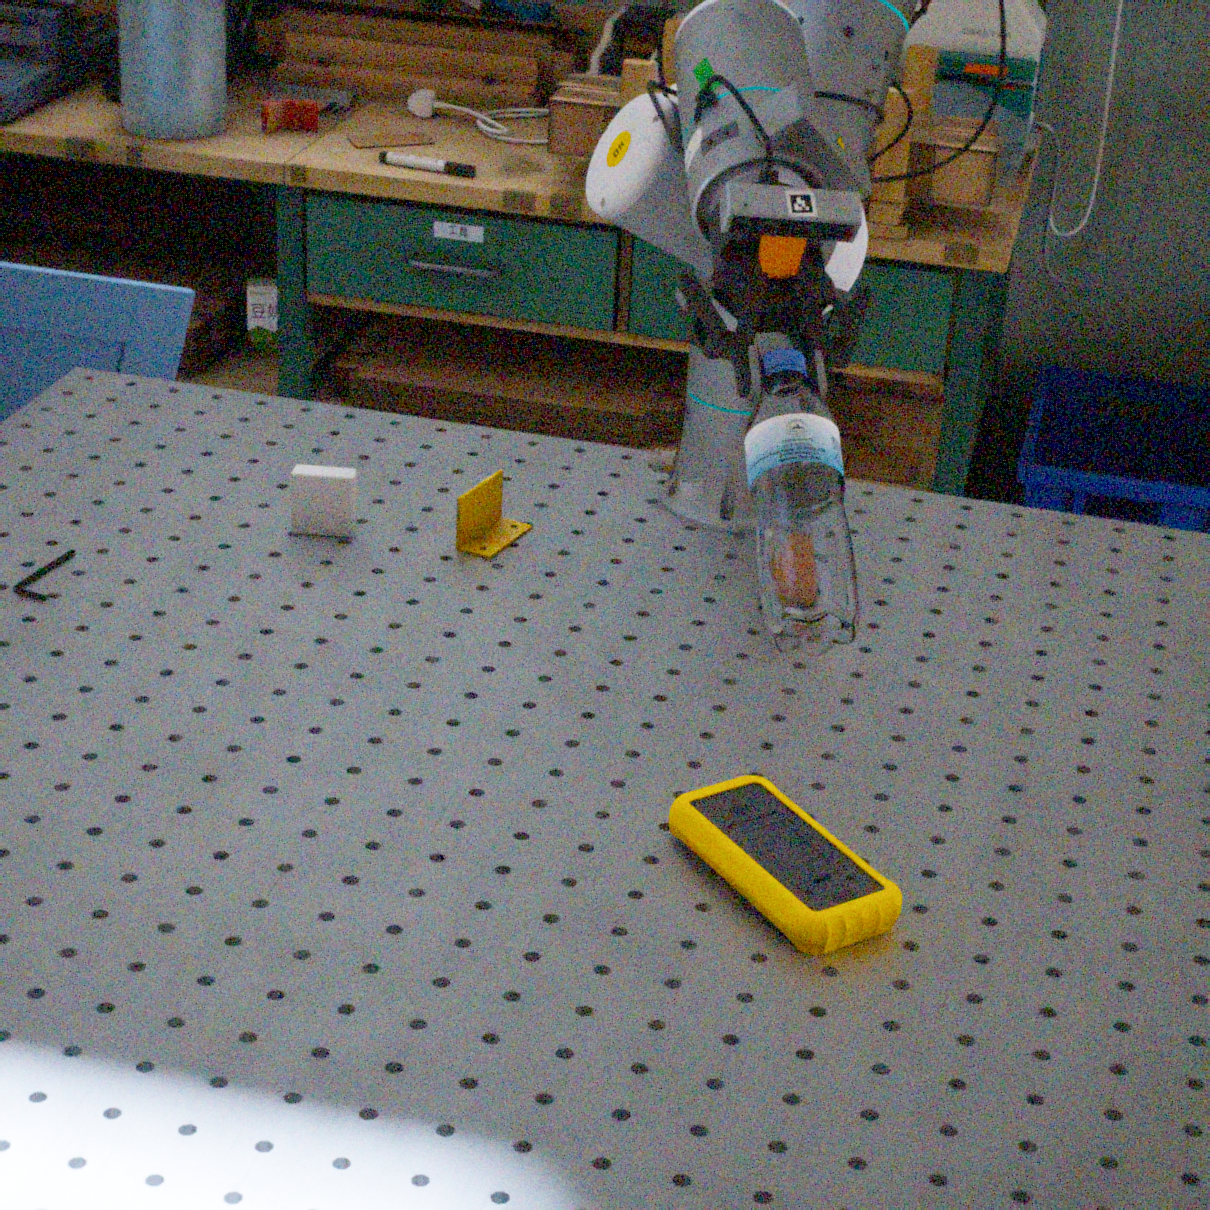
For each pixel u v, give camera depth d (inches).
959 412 124.47
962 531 92.58
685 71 66.91
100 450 95.40
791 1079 61.13
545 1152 58.06
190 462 94.78
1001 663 82.68
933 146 119.28
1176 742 78.23
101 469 93.72
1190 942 67.71
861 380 139.71
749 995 64.43
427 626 82.99
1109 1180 58.17
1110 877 70.59
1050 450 149.70
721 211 60.72
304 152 128.78
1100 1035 63.50
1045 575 89.34
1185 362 148.63
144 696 77.51
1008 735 78.08
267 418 99.31
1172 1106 60.91
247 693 78.01
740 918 67.66
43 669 78.76
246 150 128.57
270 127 131.54
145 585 84.74
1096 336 149.27
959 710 79.45
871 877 67.68
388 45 140.23
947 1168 58.28
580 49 141.11
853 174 64.18
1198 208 144.29
